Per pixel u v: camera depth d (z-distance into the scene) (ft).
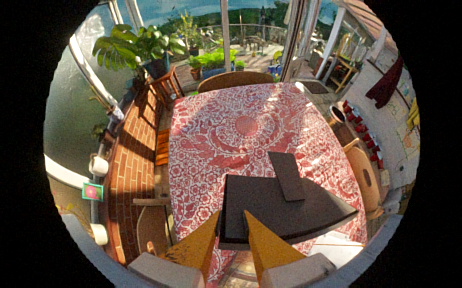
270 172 1.043
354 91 2.539
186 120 1.425
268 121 1.373
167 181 3.266
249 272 0.480
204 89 1.827
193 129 1.348
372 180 0.731
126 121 2.419
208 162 1.123
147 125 3.600
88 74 0.960
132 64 2.326
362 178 0.925
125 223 1.338
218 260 0.600
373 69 1.285
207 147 1.213
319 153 1.105
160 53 2.605
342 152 1.063
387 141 1.349
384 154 1.486
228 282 0.419
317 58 6.746
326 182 0.913
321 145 1.158
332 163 1.018
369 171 0.817
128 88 2.767
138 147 2.855
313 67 7.715
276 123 1.354
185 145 1.234
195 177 1.041
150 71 2.984
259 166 1.082
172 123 1.390
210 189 0.979
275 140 1.228
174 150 1.173
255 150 1.176
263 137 1.255
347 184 0.842
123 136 2.226
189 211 0.861
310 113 1.446
